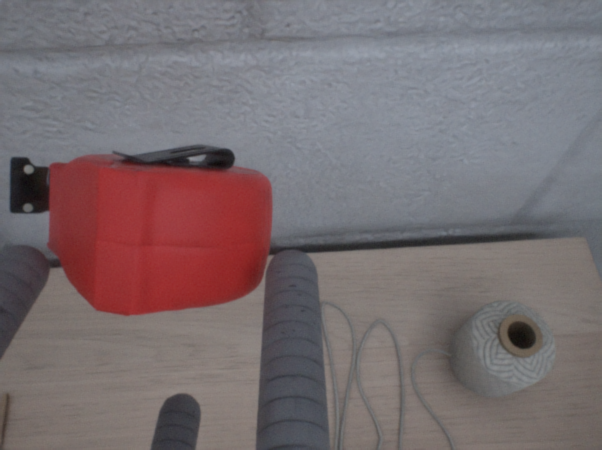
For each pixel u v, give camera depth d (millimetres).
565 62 245
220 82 242
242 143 286
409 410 323
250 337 345
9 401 323
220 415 320
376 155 305
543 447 313
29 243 376
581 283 366
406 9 211
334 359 338
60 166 167
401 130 285
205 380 331
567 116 284
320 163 309
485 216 389
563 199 372
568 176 343
